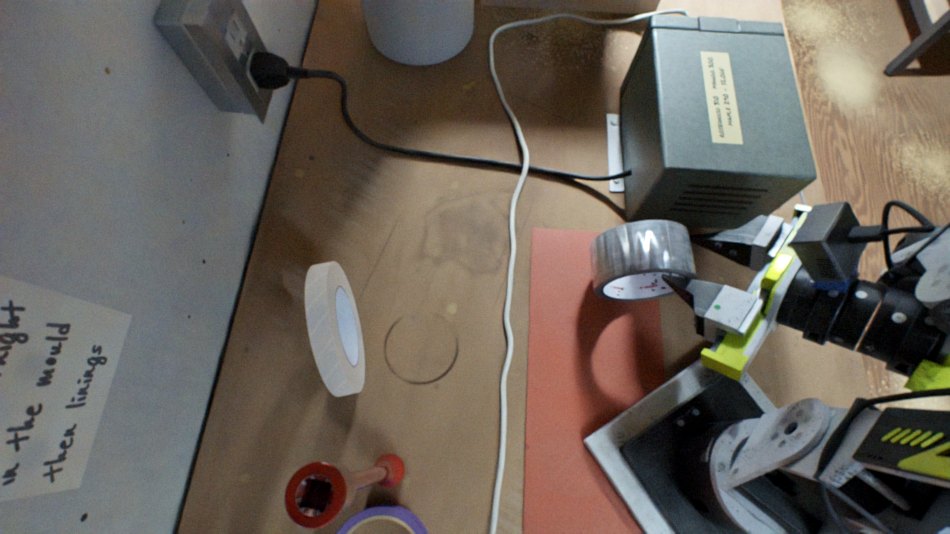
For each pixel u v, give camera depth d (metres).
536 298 0.501
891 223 1.537
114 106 0.328
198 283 0.441
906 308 0.320
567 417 0.457
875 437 0.246
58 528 0.307
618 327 0.490
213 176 0.453
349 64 0.617
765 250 0.405
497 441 0.450
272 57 0.423
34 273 0.278
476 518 0.425
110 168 0.329
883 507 0.278
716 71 0.469
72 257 0.303
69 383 0.307
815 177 0.427
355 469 0.439
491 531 0.417
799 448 0.293
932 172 1.610
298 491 0.214
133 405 0.368
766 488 0.330
